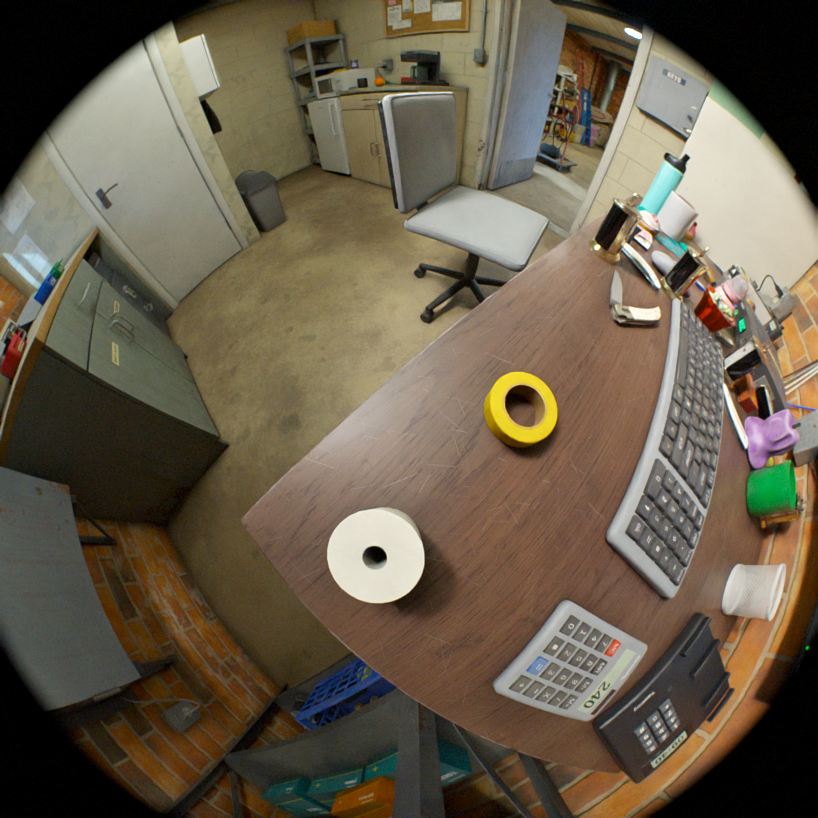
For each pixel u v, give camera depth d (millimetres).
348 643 158
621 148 544
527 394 210
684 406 187
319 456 205
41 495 180
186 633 535
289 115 1234
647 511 159
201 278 1321
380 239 1333
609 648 125
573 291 256
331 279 1235
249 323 1174
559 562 172
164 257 978
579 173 2004
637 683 108
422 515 189
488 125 972
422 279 1209
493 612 163
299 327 1142
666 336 239
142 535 685
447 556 179
